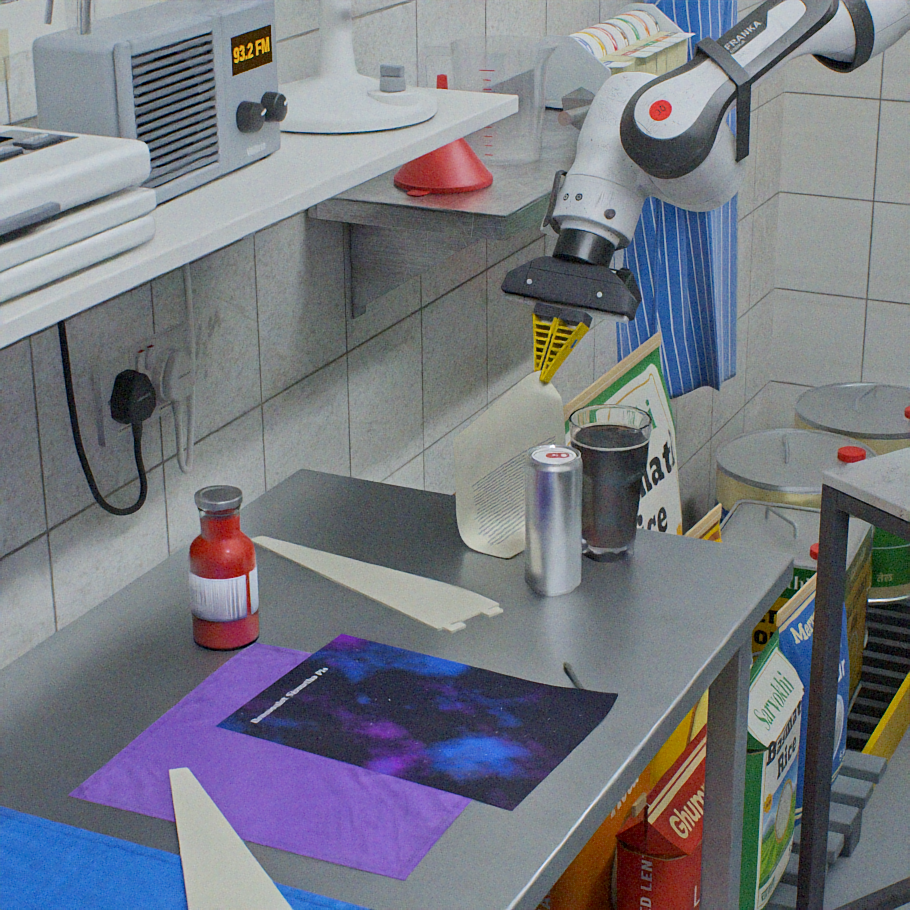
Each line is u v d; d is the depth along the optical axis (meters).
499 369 2.878
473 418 2.822
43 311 1.427
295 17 2.221
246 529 2.200
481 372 2.822
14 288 1.418
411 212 2.247
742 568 2.091
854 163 3.909
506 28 2.723
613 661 1.898
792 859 2.929
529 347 2.965
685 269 3.298
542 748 1.745
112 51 1.599
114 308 1.994
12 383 1.865
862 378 4.050
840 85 3.870
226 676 1.876
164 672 1.887
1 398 1.854
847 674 3.070
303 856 1.592
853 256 3.973
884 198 3.906
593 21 2.995
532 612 1.999
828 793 2.602
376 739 1.761
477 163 2.317
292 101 1.965
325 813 1.649
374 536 2.178
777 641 2.828
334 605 2.019
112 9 1.914
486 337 2.819
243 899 1.528
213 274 2.150
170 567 2.109
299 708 1.816
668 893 2.443
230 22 1.741
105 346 1.991
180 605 2.022
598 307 2.090
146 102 1.644
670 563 2.104
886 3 2.036
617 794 1.708
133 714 1.812
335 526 2.205
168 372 2.052
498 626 1.970
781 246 4.032
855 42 2.045
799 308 4.059
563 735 1.766
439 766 1.717
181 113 1.687
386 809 1.654
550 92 2.714
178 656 1.918
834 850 2.951
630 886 2.461
